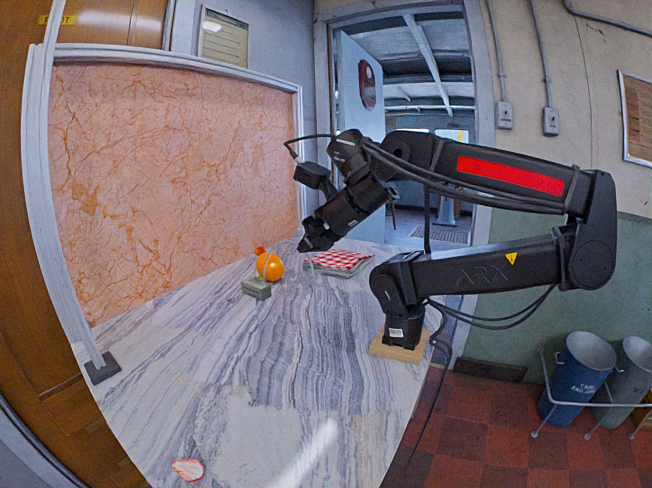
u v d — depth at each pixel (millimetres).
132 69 399
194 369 347
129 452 185
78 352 328
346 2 1017
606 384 603
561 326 912
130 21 451
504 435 795
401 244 3563
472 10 738
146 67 427
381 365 359
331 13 1073
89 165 378
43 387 372
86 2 304
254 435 246
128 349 368
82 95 321
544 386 982
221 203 716
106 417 222
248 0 752
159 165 528
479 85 868
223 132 676
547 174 191
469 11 748
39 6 192
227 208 738
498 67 796
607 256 149
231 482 182
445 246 3411
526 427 789
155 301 543
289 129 928
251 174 802
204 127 617
